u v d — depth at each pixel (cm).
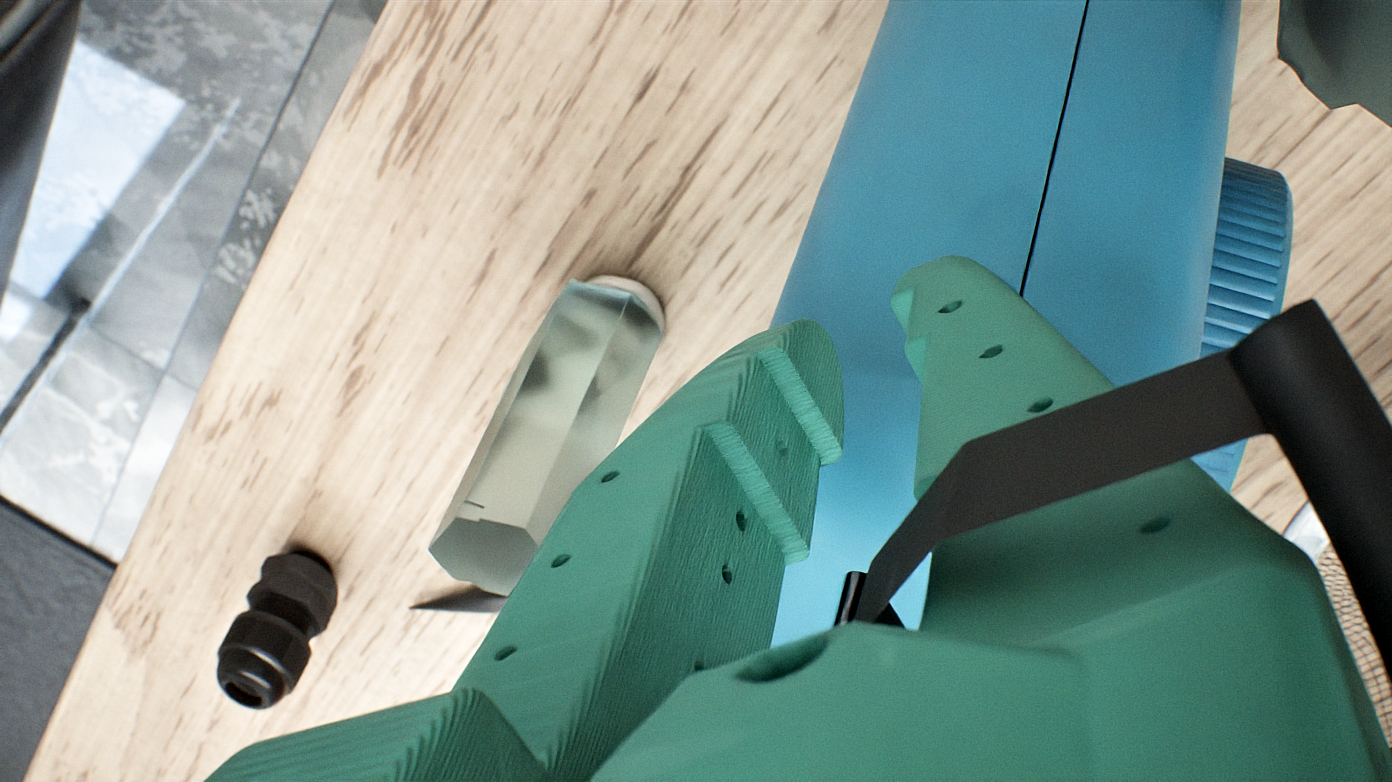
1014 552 10.7
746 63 30.5
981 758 8.2
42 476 181.1
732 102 31.2
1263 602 8.5
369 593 43.9
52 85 96.1
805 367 15.4
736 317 34.5
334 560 43.4
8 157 94.5
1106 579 9.8
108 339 163.1
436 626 44.0
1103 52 21.6
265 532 43.4
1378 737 9.6
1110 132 20.7
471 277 35.7
